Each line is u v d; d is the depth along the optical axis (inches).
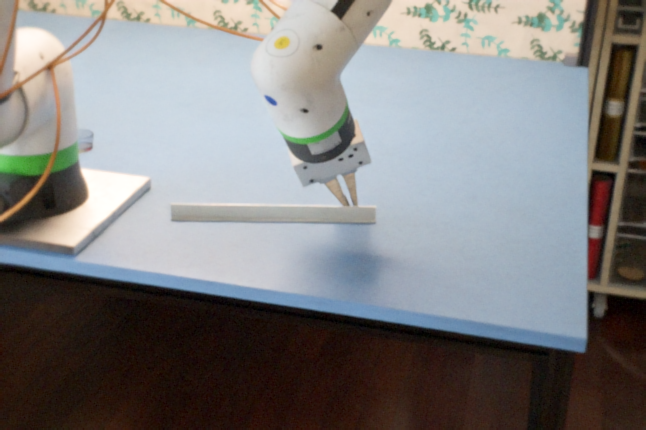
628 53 99.81
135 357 100.51
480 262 53.95
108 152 67.36
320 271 52.30
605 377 100.27
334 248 54.90
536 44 92.95
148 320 107.29
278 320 51.32
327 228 57.30
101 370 98.18
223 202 60.23
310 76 46.18
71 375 97.23
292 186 62.95
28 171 54.82
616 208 105.41
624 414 94.58
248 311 51.55
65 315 107.72
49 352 100.89
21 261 53.36
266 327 106.77
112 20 102.27
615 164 103.96
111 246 54.19
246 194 61.50
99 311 108.74
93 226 55.00
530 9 91.82
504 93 83.32
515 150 70.54
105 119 73.62
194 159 66.72
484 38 93.91
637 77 99.50
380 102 79.88
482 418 93.03
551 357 48.27
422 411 93.67
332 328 50.70
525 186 64.33
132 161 65.98
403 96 81.60
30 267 53.87
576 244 56.51
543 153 70.17
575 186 64.63
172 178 63.49
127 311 108.93
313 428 90.64
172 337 104.26
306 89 46.39
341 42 47.06
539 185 64.57
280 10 97.73
